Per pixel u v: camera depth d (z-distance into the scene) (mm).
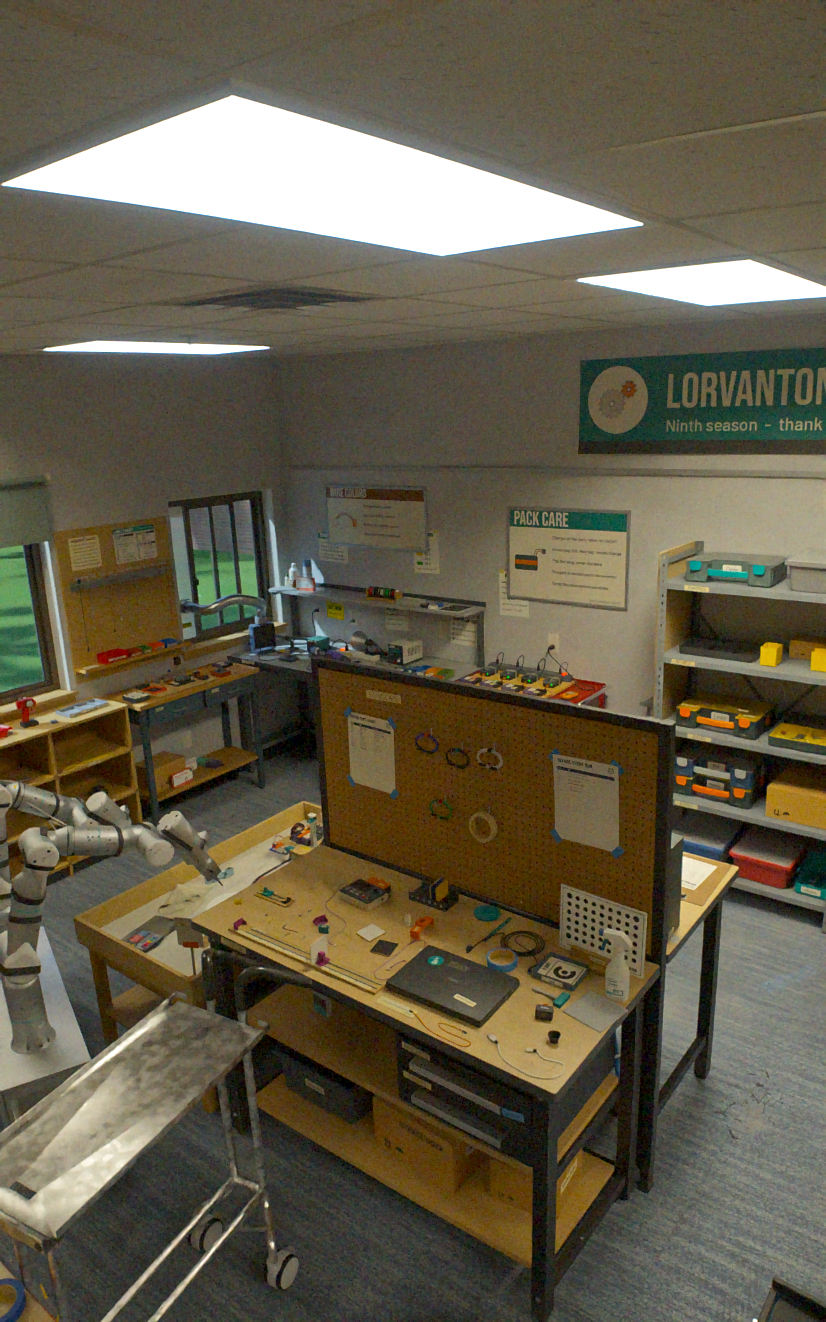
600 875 2735
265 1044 3714
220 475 6030
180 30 841
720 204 1735
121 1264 2710
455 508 5645
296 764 6653
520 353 5114
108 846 3136
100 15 799
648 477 4830
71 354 5037
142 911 3776
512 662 5664
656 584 4950
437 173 1422
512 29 875
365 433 5940
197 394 5792
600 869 2729
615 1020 2432
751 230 2018
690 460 4671
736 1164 3013
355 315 3612
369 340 4937
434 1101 2505
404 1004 2534
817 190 1610
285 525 6569
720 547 4685
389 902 3058
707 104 1120
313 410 6169
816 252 2339
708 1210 2837
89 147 1165
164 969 3226
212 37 863
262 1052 3667
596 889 2757
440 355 5441
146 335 4116
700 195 1654
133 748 5774
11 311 2955
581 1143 2579
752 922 4447
